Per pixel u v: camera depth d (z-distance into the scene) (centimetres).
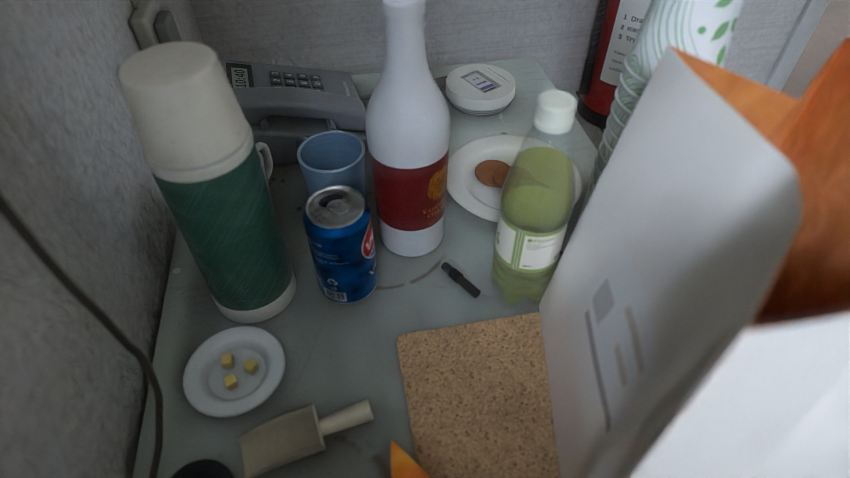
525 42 106.9
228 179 41.5
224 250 46.1
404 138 47.6
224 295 51.1
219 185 41.3
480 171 69.0
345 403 48.4
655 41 41.0
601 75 101.3
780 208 24.5
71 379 39.5
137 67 37.0
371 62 104.0
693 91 30.0
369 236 50.5
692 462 26.8
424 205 54.2
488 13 101.0
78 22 48.4
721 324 23.8
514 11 101.6
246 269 48.6
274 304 53.7
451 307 55.6
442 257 60.3
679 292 31.6
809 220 35.7
